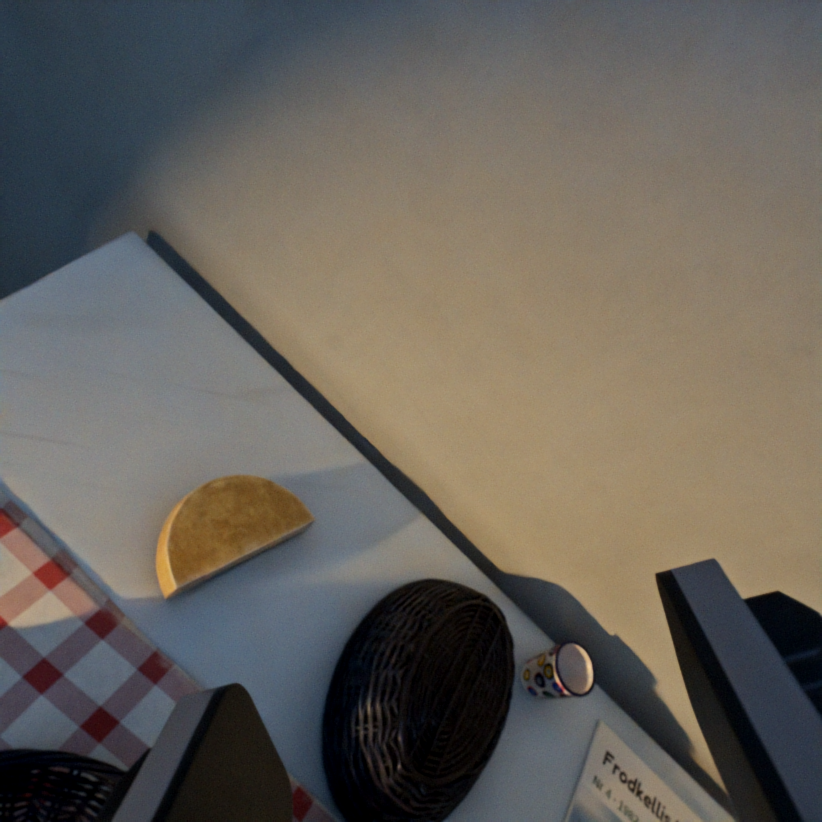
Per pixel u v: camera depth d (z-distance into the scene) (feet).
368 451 2.491
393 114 1.740
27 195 2.533
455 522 2.497
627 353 1.823
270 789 0.305
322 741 1.886
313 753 1.874
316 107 1.823
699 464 1.915
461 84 1.625
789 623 0.242
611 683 2.617
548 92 1.551
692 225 1.573
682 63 1.408
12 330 1.918
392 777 1.786
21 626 1.623
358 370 2.288
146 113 2.082
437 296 1.987
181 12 1.842
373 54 1.677
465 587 2.224
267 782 0.304
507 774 2.170
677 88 1.436
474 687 1.993
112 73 2.055
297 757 1.847
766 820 0.184
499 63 1.562
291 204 2.033
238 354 2.292
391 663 1.920
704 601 0.246
